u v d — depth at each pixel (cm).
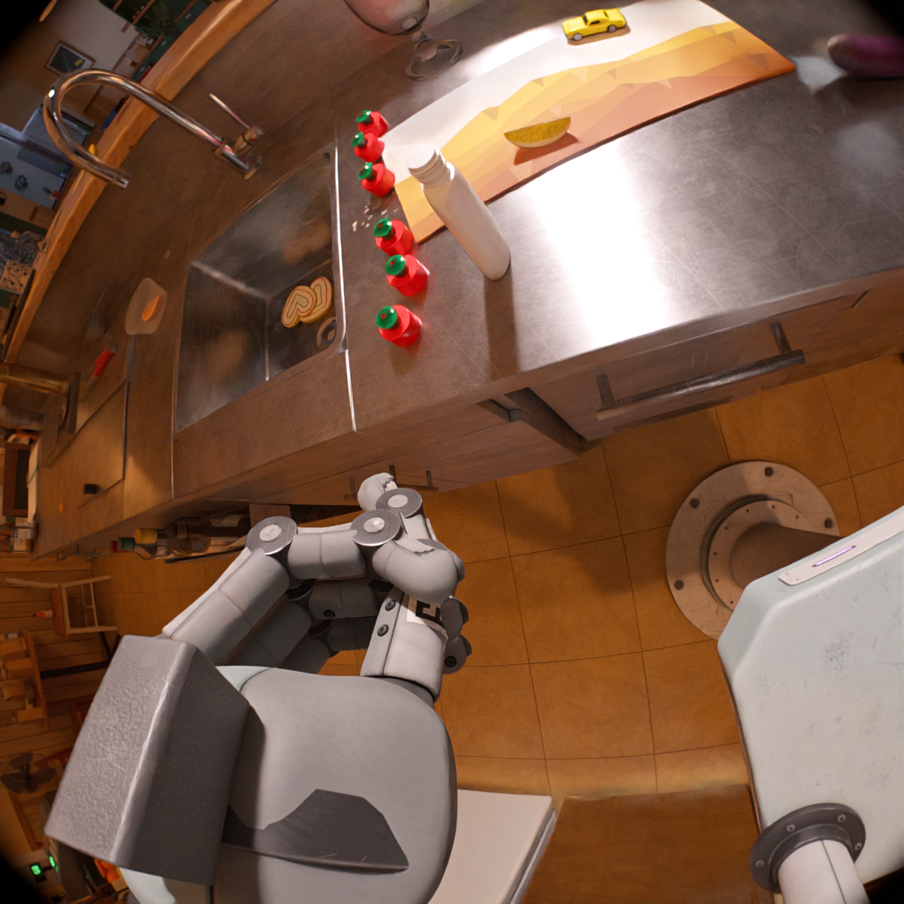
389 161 42.0
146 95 36.9
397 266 35.1
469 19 41.4
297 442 42.6
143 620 223.3
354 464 66.2
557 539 115.7
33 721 159.3
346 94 49.9
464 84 39.0
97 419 75.6
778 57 23.0
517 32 37.3
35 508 109.6
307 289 72.6
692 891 49.1
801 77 22.4
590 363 32.3
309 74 48.5
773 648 20.0
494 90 36.9
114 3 191.5
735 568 77.9
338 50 45.6
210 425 51.2
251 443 46.3
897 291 37.9
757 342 50.2
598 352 30.3
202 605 8.2
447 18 43.2
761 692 19.9
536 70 34.8
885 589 17.1
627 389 63.7
